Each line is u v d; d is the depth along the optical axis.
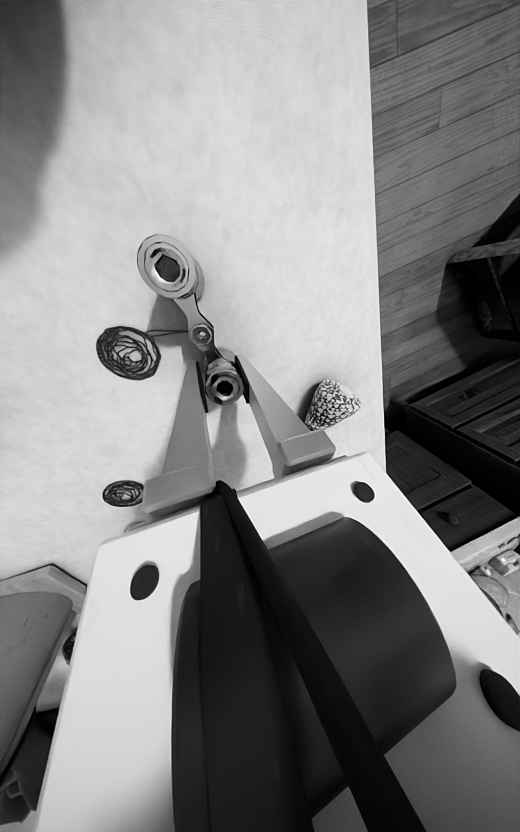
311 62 0.096
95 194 0.100
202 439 0.082
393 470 0.902
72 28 0.078
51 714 0.400
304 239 0.130
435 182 0.681
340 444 0.239
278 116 0.101
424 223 0.735
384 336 0.927
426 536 0.053
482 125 0.638
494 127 0.649
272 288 0.139
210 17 0.083
